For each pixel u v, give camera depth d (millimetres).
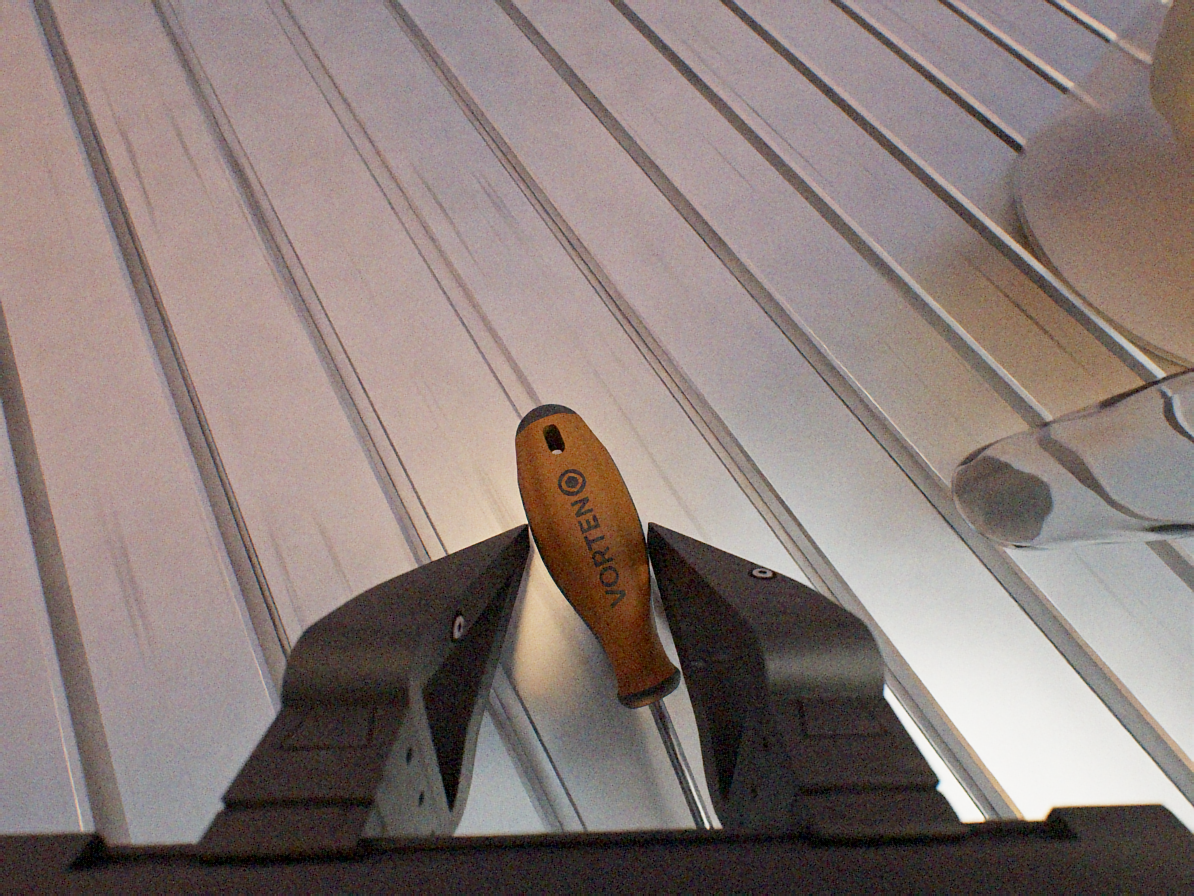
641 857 50
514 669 138
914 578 149
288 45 230
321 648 66
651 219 197
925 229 198
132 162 203
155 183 199
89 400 165
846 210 201
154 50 227
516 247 191
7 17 234
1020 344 180
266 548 149
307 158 205
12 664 136
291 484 156
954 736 137
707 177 206
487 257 189
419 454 160
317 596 144
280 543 149
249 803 54
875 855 50
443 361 173
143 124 211
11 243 187
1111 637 144
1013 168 211
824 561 152
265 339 174
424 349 174
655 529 132
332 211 196
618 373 172
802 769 57
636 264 189
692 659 104
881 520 155
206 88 236
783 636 69
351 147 208
